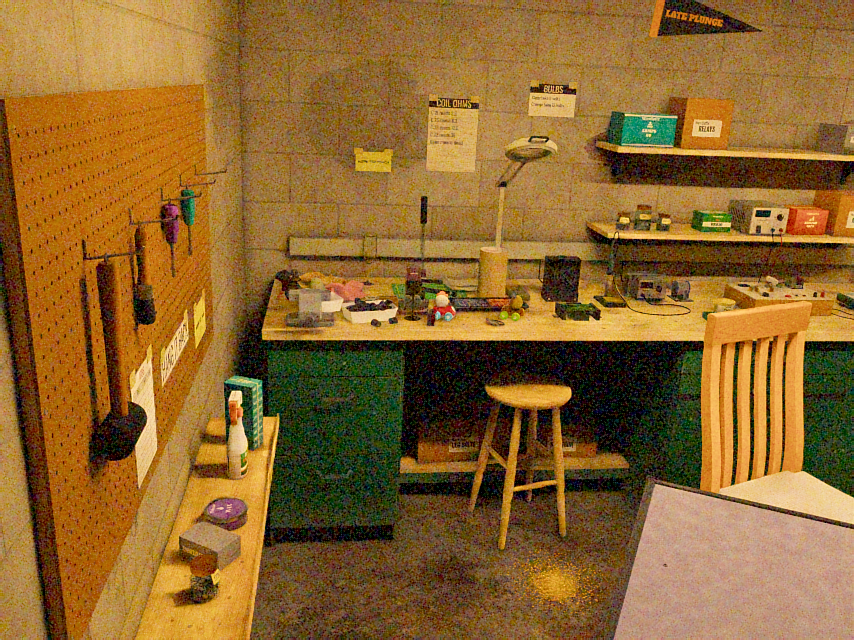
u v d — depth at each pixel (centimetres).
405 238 329.8
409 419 348.8
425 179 323.1
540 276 343.1
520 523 313.9
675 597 107.4
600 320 286.5
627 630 100.4
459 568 283.0
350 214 323.5
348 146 314.8
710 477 247.9
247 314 331.1
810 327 290.6
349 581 272.7
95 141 106.4
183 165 171.9
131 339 126.7
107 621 121.4
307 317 253.9
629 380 334.9
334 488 284.1
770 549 119.8
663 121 304.5
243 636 139.9
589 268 345.0
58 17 97.7
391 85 309.6
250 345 335.6
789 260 352.2
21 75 86.0
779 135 337.3
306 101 307.2
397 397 276.0
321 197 319.8
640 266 347.9
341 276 331.3
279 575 274.1
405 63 307.7
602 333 274.9
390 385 274.2
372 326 266.7
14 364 84.5
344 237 325.5
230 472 192.6
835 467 310.6
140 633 139.4
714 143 309.6
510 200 330.6
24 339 83.9
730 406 251.9
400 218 326.8
